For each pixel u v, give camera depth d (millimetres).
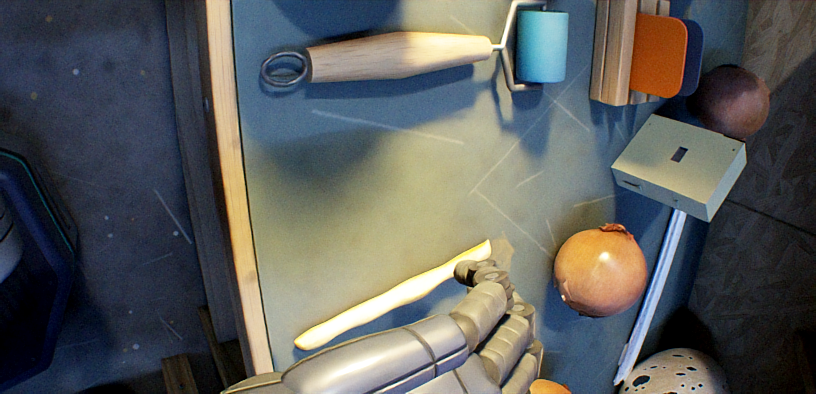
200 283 1148
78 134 893
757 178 510
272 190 259
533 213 376
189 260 1115
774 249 504
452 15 281
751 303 539
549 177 372
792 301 490
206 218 939
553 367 474
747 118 395
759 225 517
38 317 733
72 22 816
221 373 965
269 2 225
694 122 471
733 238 550
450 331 165
